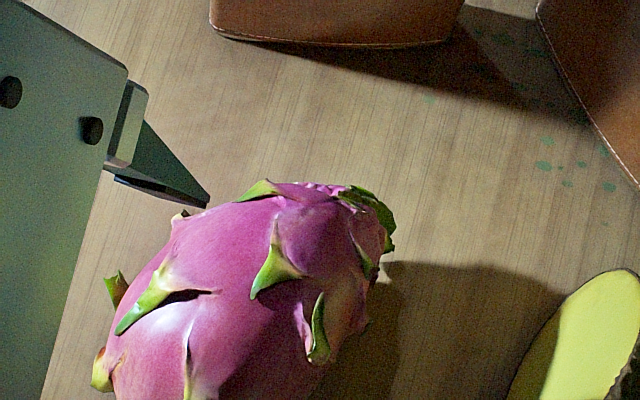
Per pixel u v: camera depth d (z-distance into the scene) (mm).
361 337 476
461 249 490
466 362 477
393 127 501
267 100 499
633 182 497
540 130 506
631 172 494
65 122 256
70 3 503
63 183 261
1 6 224
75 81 256
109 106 273
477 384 475
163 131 492
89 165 270
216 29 498
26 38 235
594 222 498
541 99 510
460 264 488
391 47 506
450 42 513
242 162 491
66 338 466
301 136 496
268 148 494
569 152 505
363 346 476
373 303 481
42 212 255
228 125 495
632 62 448
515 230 494
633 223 499
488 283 487
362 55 508
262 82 501
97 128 266
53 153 254
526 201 497
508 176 500
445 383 474
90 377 463
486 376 477
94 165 272
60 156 257
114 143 284
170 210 483
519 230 494
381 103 503
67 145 259
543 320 485
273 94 500
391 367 474
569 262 492
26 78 238
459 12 483
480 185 498
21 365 260
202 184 487
